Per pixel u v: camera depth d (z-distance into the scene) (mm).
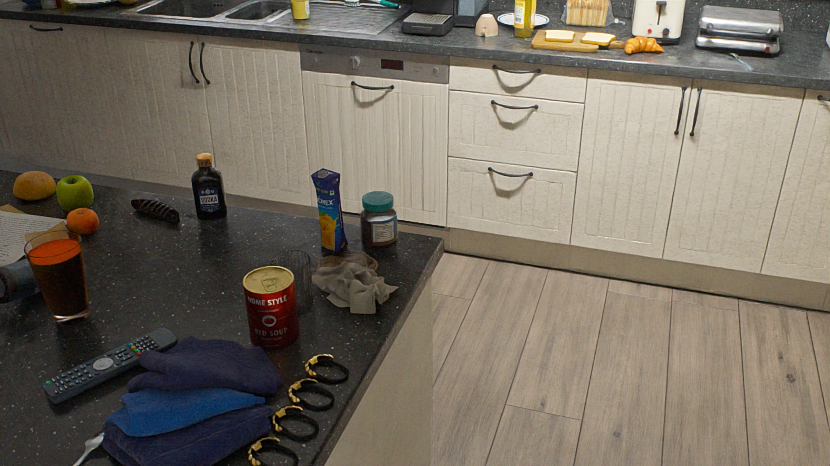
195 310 1351
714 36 2686
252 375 1151
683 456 2263
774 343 2727
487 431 2360
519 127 2857
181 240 1565
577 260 3125
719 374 2583
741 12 2723
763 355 2669
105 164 3576
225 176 3388
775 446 2293
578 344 2732
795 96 2508
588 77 2691
